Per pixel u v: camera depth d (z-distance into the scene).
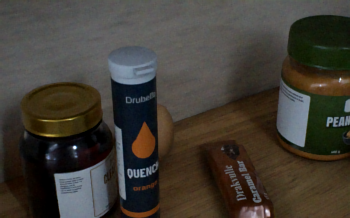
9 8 0.442
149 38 0.525
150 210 0.420
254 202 0.441
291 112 0.508
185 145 0.545
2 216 0.461
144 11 0.510
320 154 0.511
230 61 0.594
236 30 0.580
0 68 0.458
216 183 0.484
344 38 0.478
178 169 0.513
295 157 0.527
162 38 0.533
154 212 0.424
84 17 0.480
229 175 0.470
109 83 0.522
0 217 0.460
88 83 0.509
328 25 0.503
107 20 0.493
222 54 0.583
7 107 0.476
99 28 0.492
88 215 0.438
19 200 0.478
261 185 0.461
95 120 0.416
